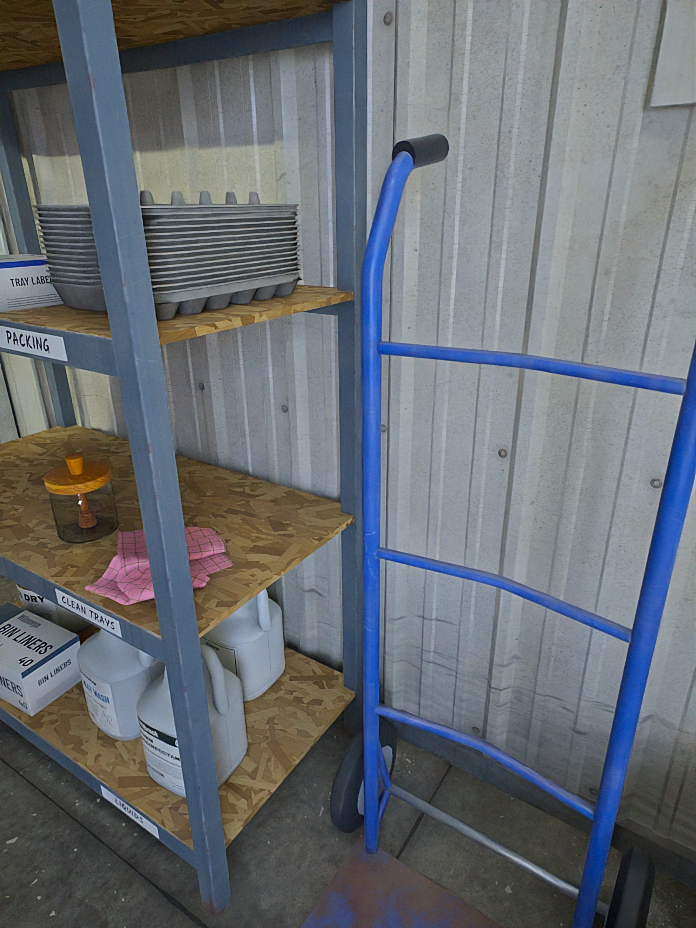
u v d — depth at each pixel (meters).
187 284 0.741
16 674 1.205
